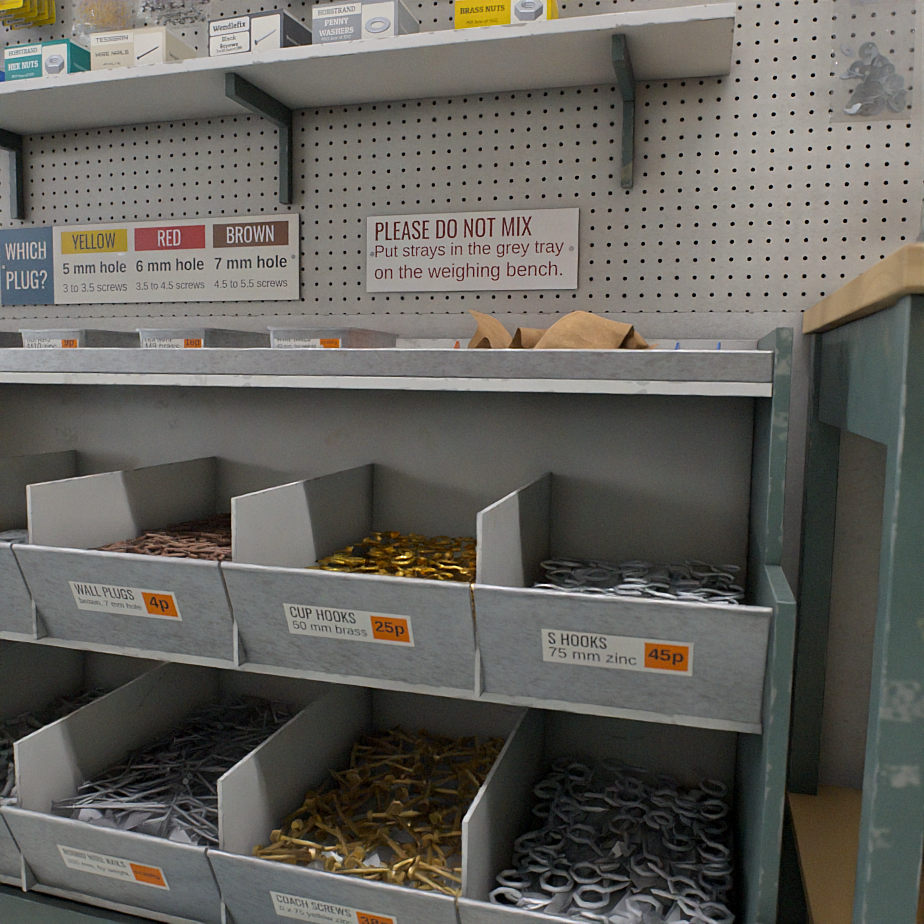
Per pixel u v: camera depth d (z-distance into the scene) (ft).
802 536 3.770
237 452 4.648
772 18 3.745
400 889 2.814
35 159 4.915
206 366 3.563
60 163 4.869
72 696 4.991
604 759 4.133
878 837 2.106
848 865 3.255
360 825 3.623
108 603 3.299
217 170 4.587
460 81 3.963
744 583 3.955
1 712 4.466
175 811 3.488
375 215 4.357
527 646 2.831
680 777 4.125
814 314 3.410
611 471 4.082
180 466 4.370
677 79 3.883
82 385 4.898
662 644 2.677
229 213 4.590
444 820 3.758
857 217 3.725
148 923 3.319
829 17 3.679
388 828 3.467
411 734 4.378
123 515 3.945
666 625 2.641
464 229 4.215
